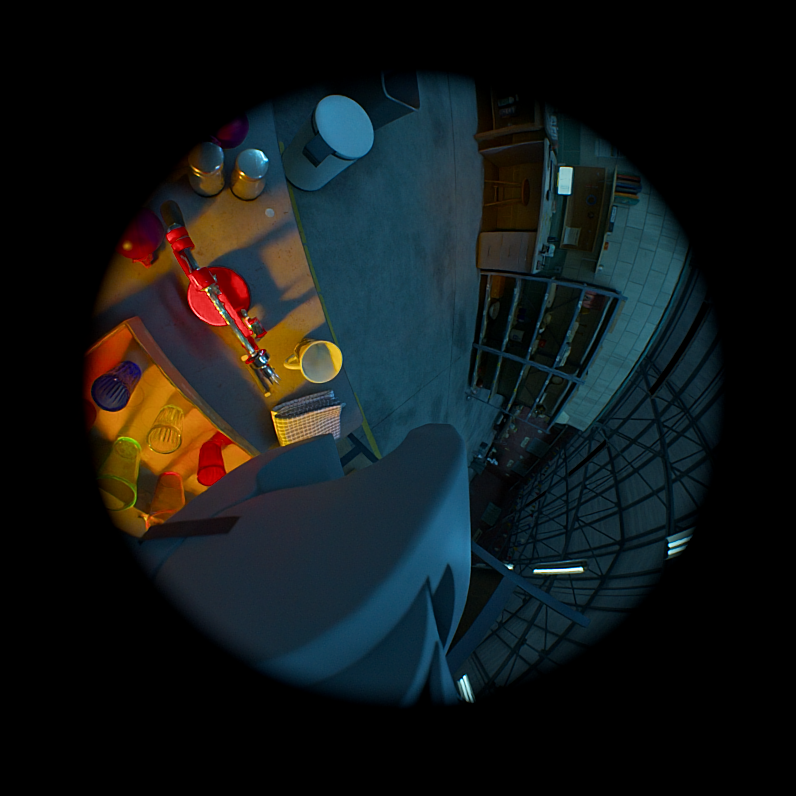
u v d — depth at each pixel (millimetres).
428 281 1643
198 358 257
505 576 493
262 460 65
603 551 4700
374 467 51
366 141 447
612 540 4550
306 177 570
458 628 509
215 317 238
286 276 319
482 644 4700
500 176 1664
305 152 421
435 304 1867
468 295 2297
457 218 1535
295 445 85
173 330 210
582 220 1390
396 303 1482
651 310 1323
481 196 1627
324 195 754
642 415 5265
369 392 1691
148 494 216
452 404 3528
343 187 791
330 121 334
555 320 2291
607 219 1158
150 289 160
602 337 1633
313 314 395
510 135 1180
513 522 16302
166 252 157
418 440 69
